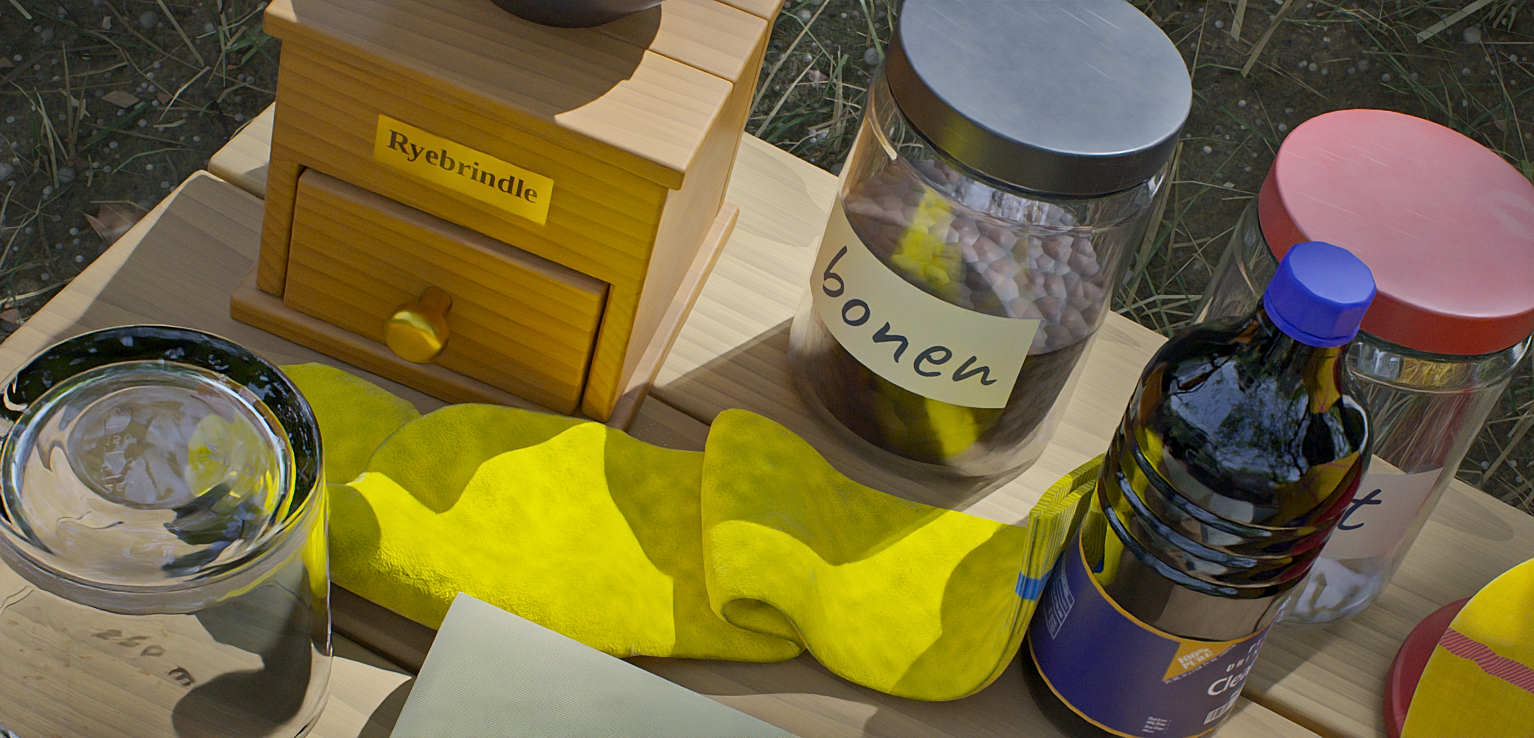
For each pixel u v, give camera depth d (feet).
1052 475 2.576
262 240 2.397
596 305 2.322
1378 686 2.483
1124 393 2.685
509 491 2.302
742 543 2.294
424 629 2.256
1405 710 2.428
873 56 4.963
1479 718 2.036
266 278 2.428
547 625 2.209
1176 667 2.218
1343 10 4.944
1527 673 2.003
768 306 2.647
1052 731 2.347
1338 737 2.436
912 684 2.318
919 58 2.268
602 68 2.250
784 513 2.346
